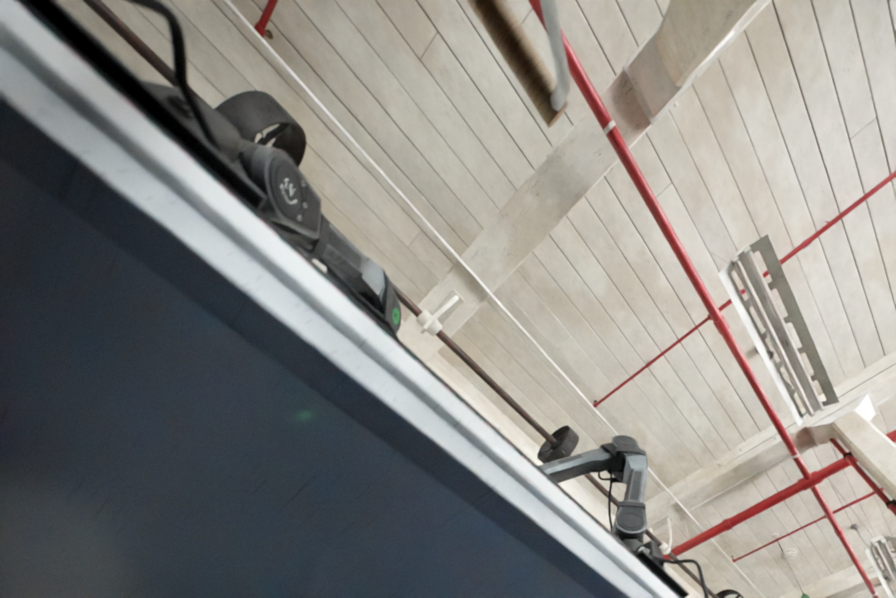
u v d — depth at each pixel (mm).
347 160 2671
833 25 2363
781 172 2798
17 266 274
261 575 491
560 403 3885
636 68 2209
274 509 423
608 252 3074
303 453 379
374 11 2262
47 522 423
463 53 2378
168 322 300
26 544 442
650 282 3221
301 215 416
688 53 1752
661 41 1987
